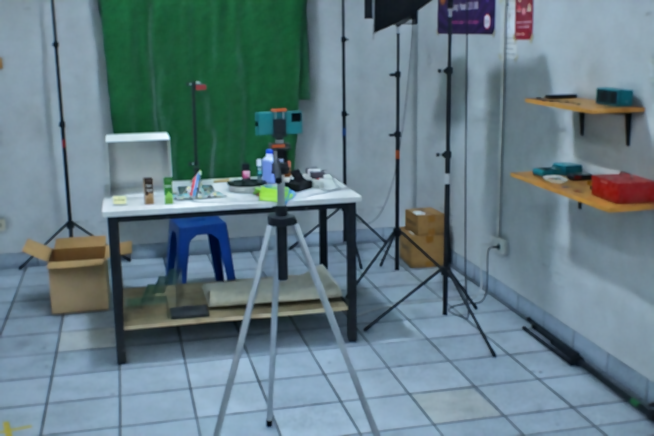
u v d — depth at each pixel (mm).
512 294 4747
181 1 5309
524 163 4503
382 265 5624
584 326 4006
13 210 5615
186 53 5376
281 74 5534
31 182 5604
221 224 4882
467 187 5279
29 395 3696
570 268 4100
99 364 4027
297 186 4200
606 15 3662
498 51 4726
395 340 4282
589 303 3949
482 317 4601
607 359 3828
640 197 3268
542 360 4003
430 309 4742
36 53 5446
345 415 3465
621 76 3581
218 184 4454
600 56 3728
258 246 6050
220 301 4179
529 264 4521
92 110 5598
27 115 5512
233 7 5370
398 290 5089
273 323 3078
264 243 2764
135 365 4010
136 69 5336
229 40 5405
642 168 3477
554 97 3865
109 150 4336
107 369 3967
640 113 3466
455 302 4855
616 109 3401
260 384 3778
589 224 3905
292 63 5520
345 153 5761
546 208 4298
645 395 3558
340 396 3644
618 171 3648
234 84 5443
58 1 5412
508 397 3612
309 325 4514
